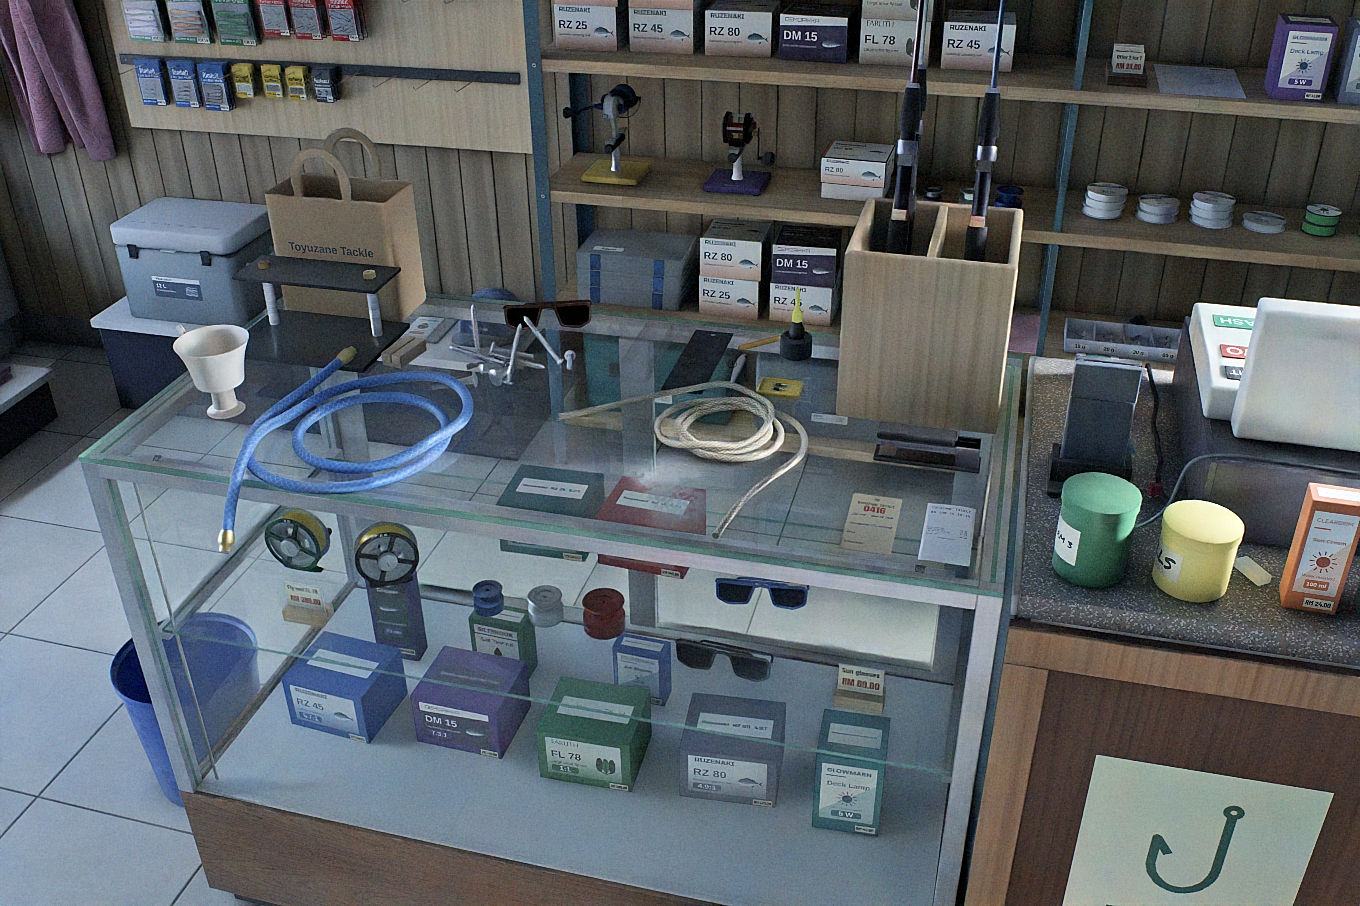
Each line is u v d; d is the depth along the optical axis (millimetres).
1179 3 2720
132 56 3438
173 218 3434
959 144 3002
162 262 3398
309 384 1811
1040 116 2919
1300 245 2669
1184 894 1529
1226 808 1447
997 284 1584
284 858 2007
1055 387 1802
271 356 1902
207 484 1636
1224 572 1359
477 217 3443
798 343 1868
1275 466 1417
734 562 1473
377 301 1929
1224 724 1390
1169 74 2686
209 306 3431
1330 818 1416
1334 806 1406
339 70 3297
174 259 3383
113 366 3627
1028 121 2932
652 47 2879
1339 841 1429
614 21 2865
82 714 2579
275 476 1597
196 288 3411
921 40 1688
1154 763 1442
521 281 3507
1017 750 1477
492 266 3507
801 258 2995
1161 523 1507
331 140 1994
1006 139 2967
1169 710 1400
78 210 3789
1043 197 2931
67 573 2999
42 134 3520
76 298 3964
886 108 3005
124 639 2786
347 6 3134
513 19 3114
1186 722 1402
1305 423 1436
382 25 3211
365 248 1958
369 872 1965
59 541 3115
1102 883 1555
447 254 3526
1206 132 2839
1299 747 1379
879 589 1438
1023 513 1529
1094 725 1437
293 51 3313
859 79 2688
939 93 2659
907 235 1686
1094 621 1384
